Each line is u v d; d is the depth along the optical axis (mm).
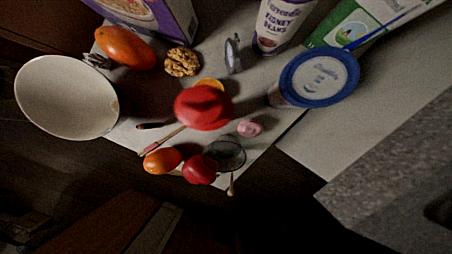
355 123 143
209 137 251
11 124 1074
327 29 159
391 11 114
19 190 1256
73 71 171
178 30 167
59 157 1136
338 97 120
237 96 229
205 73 221
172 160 206
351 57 110
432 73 113
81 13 205
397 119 110
